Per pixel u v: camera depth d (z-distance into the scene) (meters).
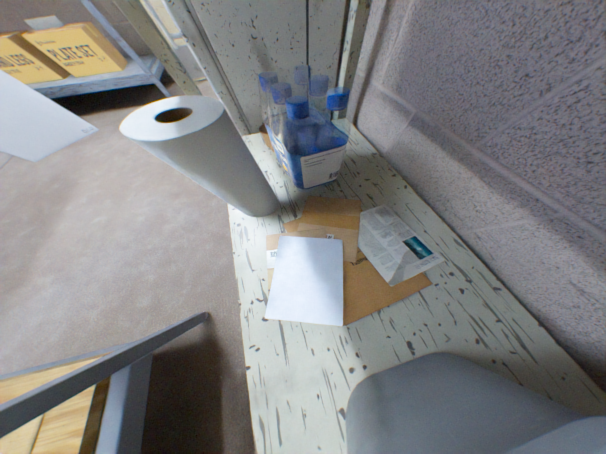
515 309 0.230
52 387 0.183
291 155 0.233
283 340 0.225
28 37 0.813
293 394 0.197
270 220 0.328
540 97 0.176
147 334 0.435
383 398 0.162
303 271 0.265
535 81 0.176
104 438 0.216
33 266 0.555
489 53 0.200
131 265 0.539
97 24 1.028
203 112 0.133
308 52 0.371
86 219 0.649
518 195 0.221
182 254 0.550
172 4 0.289
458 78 0.238
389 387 0.173
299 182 0.310
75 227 0.632
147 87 1.338
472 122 0.241
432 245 0.285
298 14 0.335
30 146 0.837
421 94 0.298
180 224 0.614
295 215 0.332
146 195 0.701
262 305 0.249
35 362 0.415
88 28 0.878
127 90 1.326
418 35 0.267
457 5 0.211
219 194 0.218
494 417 0.119
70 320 0.462
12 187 0.773
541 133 0.184
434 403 0.142
